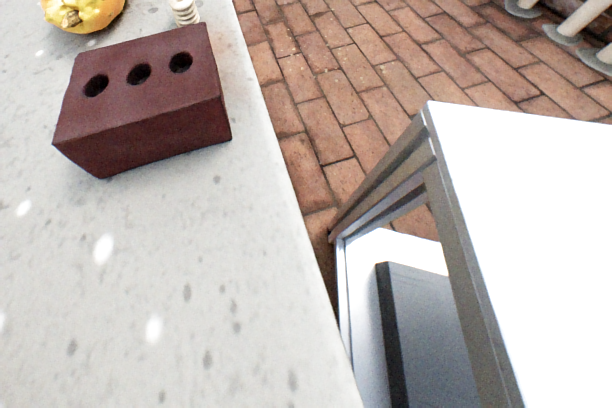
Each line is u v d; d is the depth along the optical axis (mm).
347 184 772
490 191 177
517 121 206
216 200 130
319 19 1256
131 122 112
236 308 103
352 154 827
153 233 123
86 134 110
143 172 143
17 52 221
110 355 98
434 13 1200
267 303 103
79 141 112
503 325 137
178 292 108
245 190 131
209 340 98
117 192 137
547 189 175
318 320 99
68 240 125
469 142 199
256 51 1163
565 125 200
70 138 110
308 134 887
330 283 633
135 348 99
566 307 139
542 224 163
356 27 1194
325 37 1174
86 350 100
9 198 141
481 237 162
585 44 1003
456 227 181
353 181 776
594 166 180
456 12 1190
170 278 112
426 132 233
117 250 120
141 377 94
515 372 128
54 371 97
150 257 117
